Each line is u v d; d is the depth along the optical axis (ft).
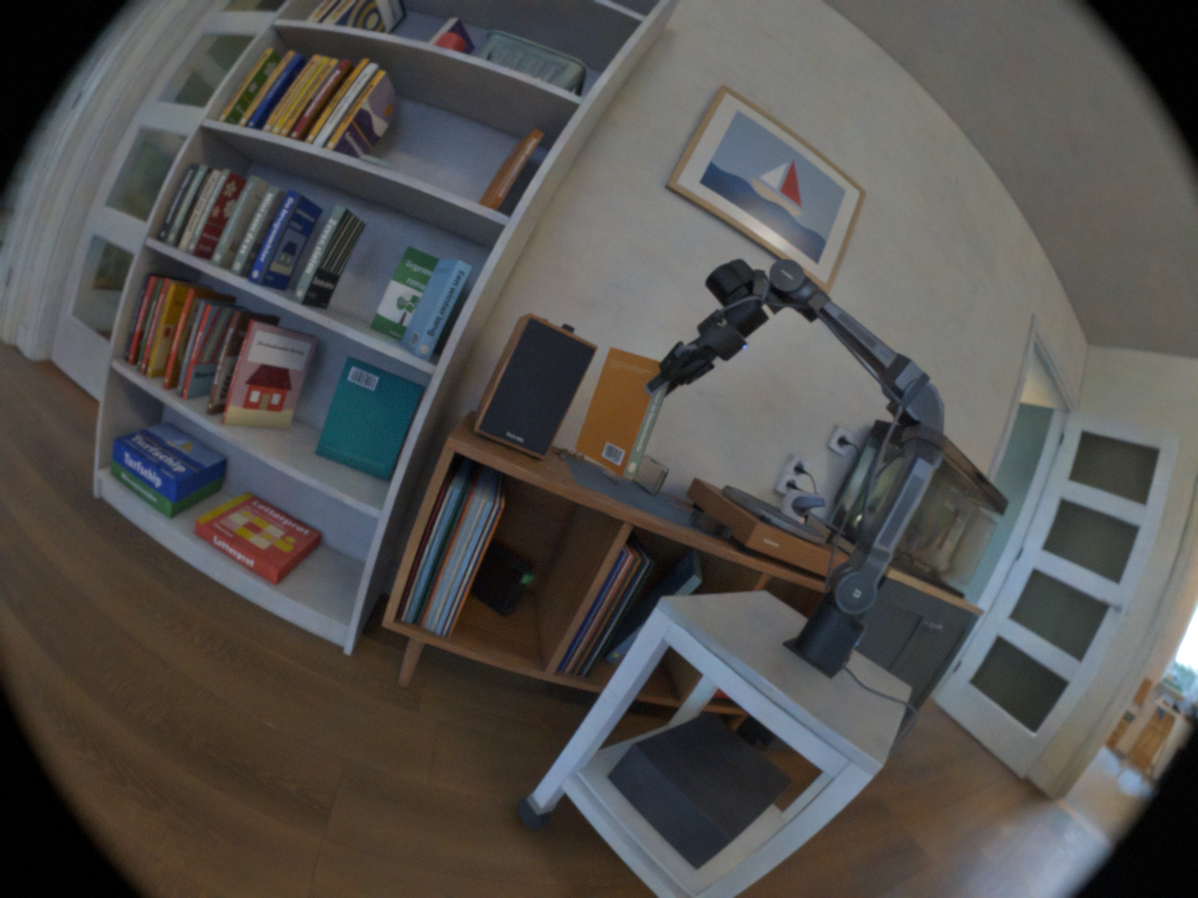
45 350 2.296
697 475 4.108
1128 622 3.251
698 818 1.554
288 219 2.184
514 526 3.665
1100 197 2.762
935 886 1.689
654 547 3.961
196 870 0.594
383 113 2.422
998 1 1.537
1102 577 4.013
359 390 2.832
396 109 2.550
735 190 3.568
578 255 3.500
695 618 1.791
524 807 2.065
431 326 2.494
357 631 2.789
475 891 1.396
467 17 2.570
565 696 3.561
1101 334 4.997
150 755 0.943
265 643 2.297
